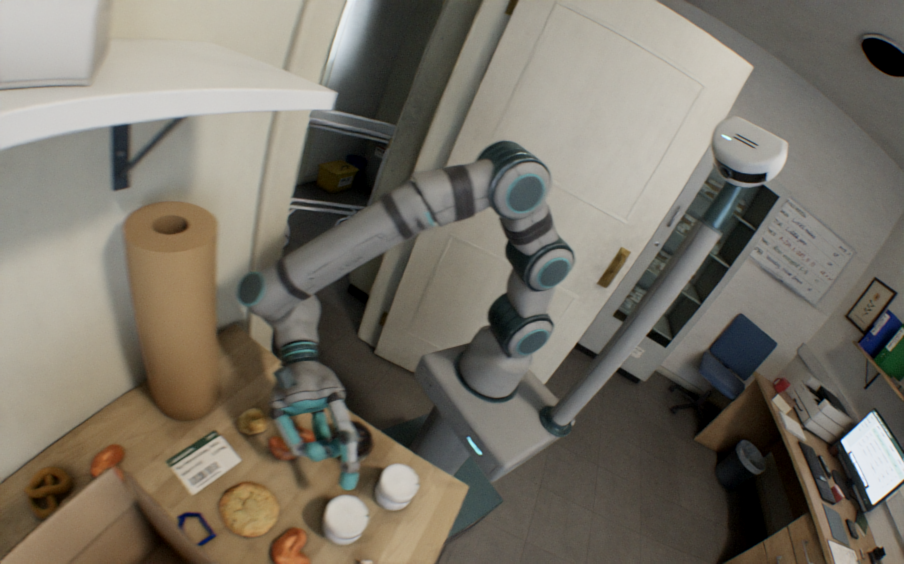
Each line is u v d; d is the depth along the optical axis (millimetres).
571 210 1451
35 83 113
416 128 1778
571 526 1555
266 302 494
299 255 500
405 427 1358
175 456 451
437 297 1750
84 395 402
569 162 1367
